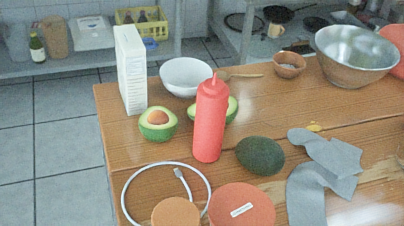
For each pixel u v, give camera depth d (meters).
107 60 2.185
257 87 0.928
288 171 0.733
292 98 0.906
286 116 0.855
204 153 0.715
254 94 0.906
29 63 2.108
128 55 0.723
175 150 0.753
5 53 2.163
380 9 2.982
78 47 2.209
